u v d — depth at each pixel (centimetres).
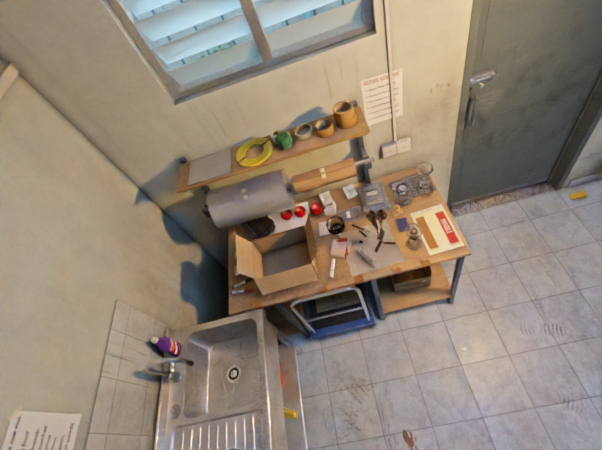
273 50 155.7
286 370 223.1
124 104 155.1
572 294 219.6
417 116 185.2
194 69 153.9
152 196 205.5
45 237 129.1
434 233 185.2
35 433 106.1
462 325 227.3
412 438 200.4
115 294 156.2
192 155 184.5
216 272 268.8
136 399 149.9
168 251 209.6
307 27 146.1
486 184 261.5
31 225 124.8
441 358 219.8
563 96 201.8
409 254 182.9
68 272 134.7
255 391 178.5
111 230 165.4
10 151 124.8
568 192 259.2
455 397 205.9
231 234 226.3
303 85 160.3
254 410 153.4
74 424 118.9
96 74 142.5
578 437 180.9
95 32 129.8
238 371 186.9
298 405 209.3
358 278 183.2
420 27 146.2
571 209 251.1
